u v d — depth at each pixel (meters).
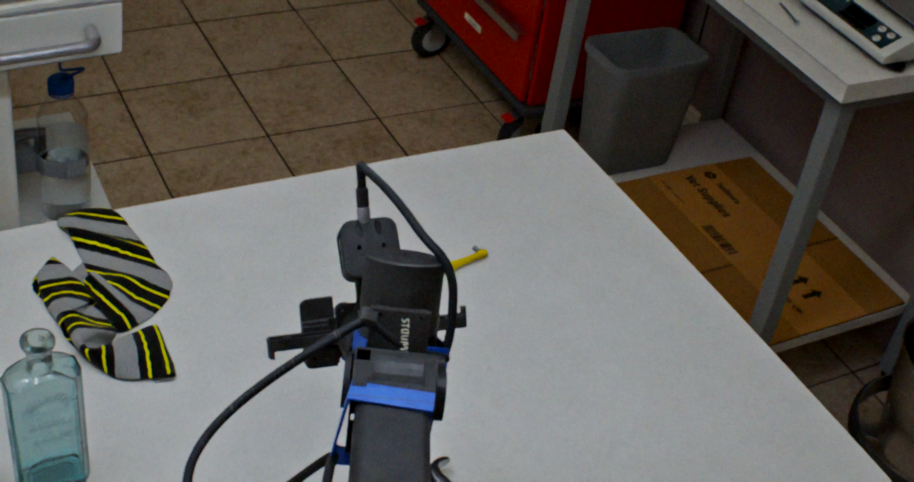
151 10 3.711
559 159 1.817
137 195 2.998
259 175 3.127
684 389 1.471
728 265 2.743
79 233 1.521
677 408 1.444
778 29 2.169
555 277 1.603
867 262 2.840
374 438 0.837
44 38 1.788
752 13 2.222
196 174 3.096
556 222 1.696
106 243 1.521
